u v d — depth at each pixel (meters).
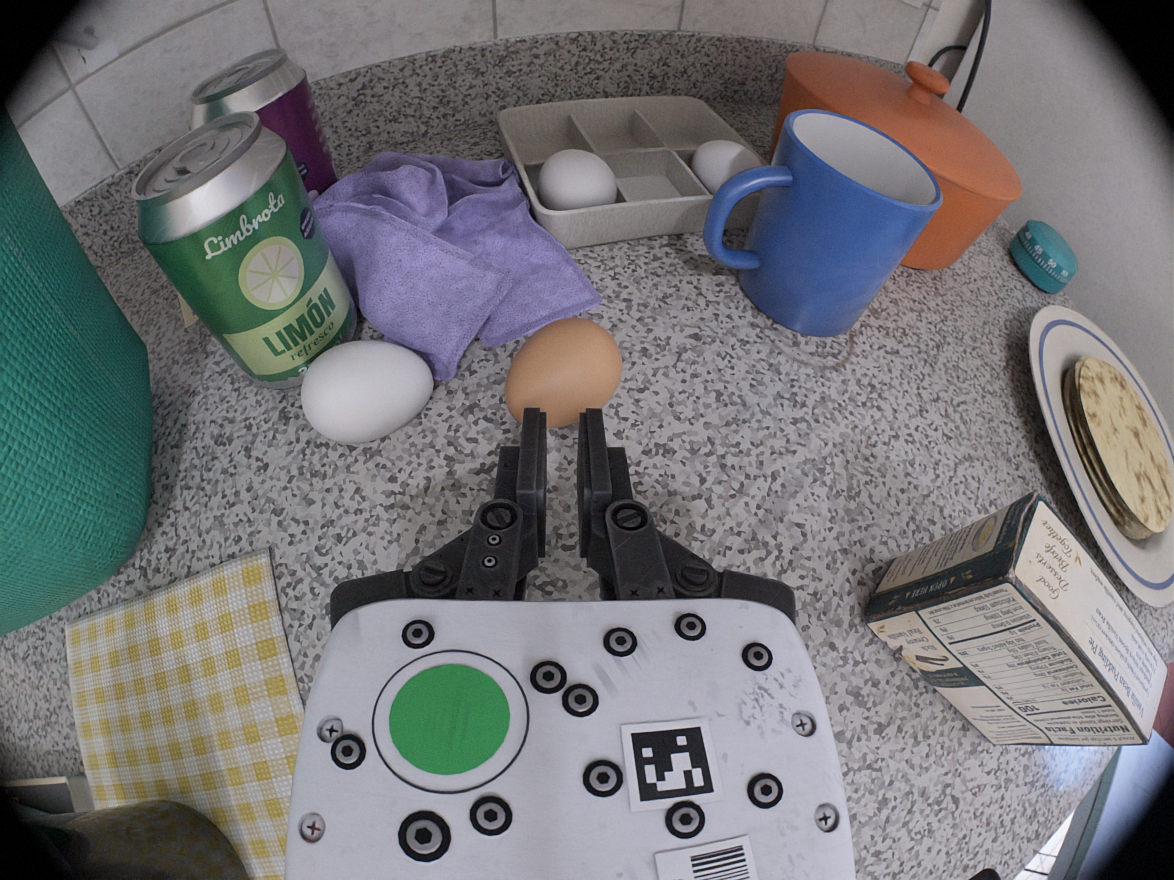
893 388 0.229
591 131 0.310
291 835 0.052
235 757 0.137
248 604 0.164
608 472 0.129
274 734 0.144
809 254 0.195
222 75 0.160
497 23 0.255
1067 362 0.241
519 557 0.115
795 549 0.190
